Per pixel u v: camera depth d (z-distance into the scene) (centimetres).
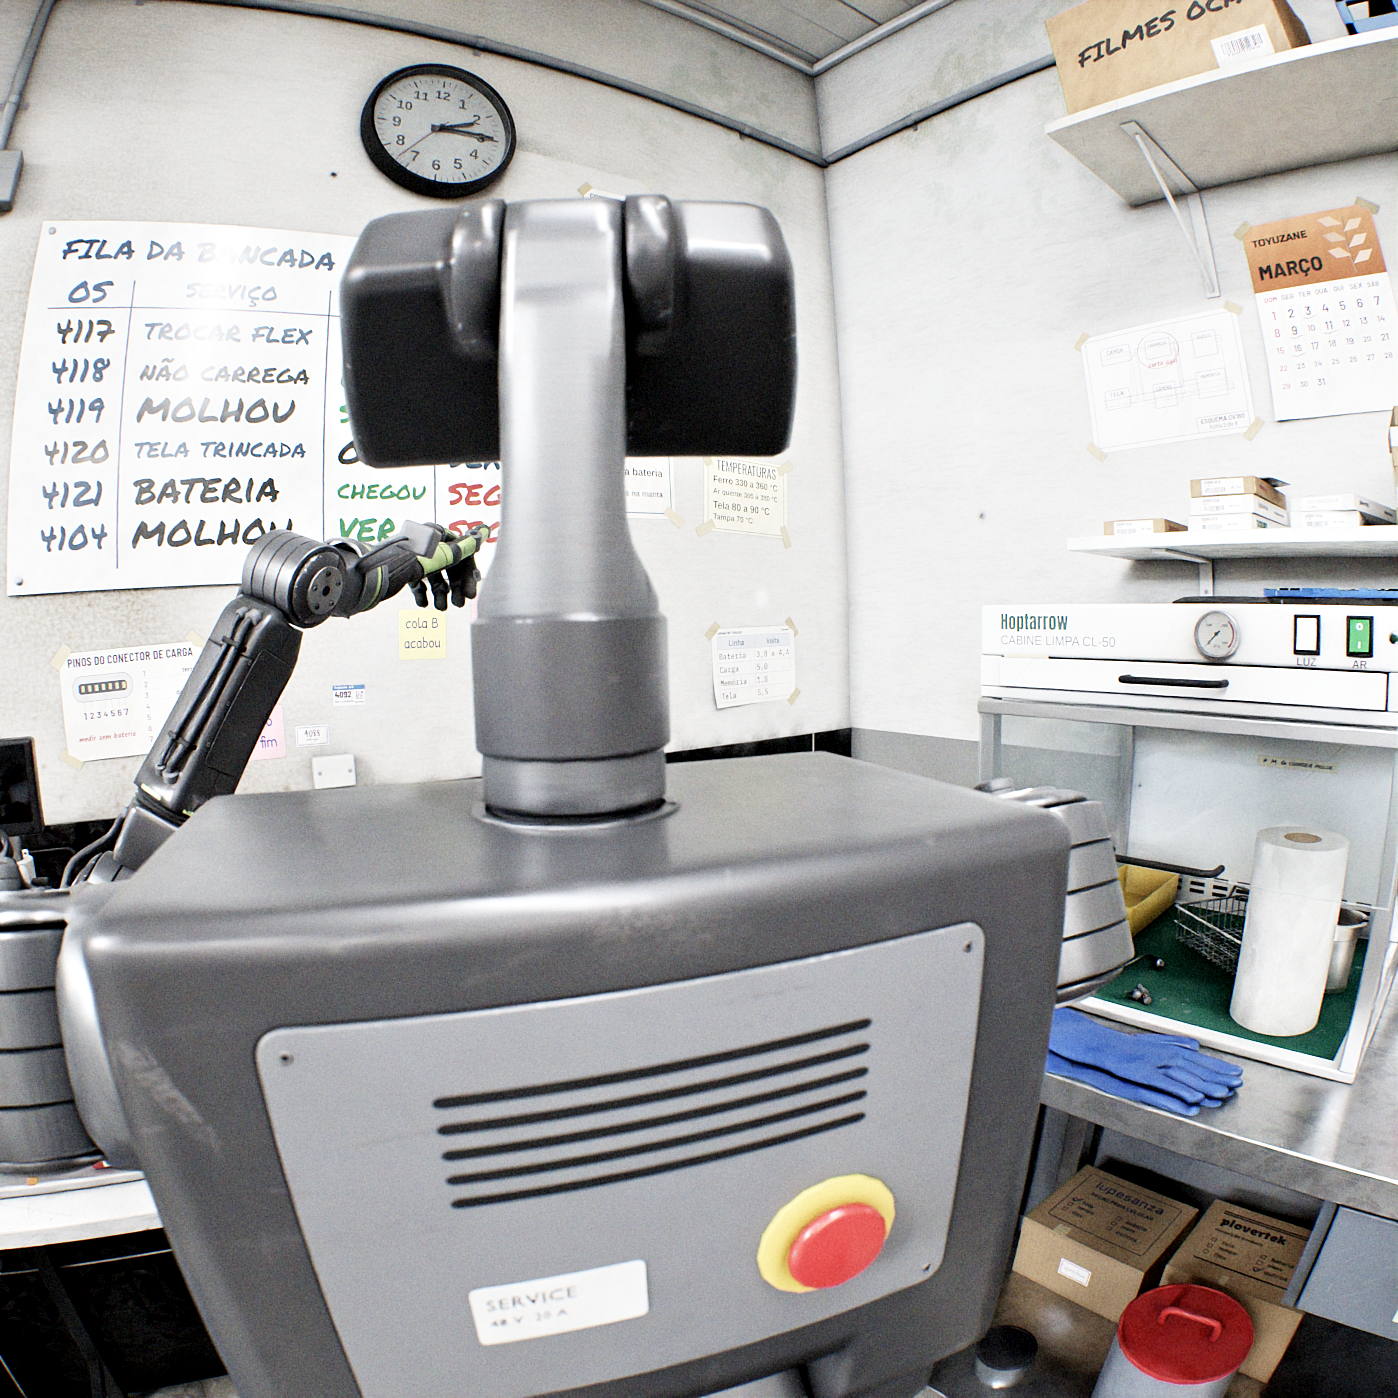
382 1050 17.3
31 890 23.3
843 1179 21.9
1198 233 103.0
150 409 95.4
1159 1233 100.0
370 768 119.7
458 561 73.4
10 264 79.5
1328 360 90.5
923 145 144.1
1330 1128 53.1
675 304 25.8
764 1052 20.7
